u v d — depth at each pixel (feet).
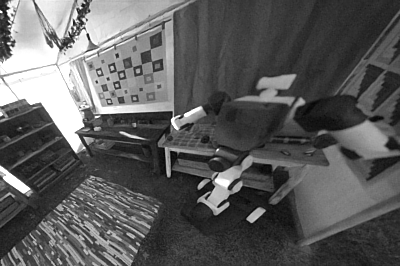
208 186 5.174
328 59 3.288
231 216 4.214
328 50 3.207
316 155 3.260
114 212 6.010
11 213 6.831
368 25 2.747
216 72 4.594
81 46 6.931
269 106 1.922
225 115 2.348
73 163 9.753
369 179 2.310
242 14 3.487
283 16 3.216
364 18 2.738
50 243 5.632
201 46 4.304
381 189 2.378
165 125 6.239
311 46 3.279
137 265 4.249
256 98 2.344
